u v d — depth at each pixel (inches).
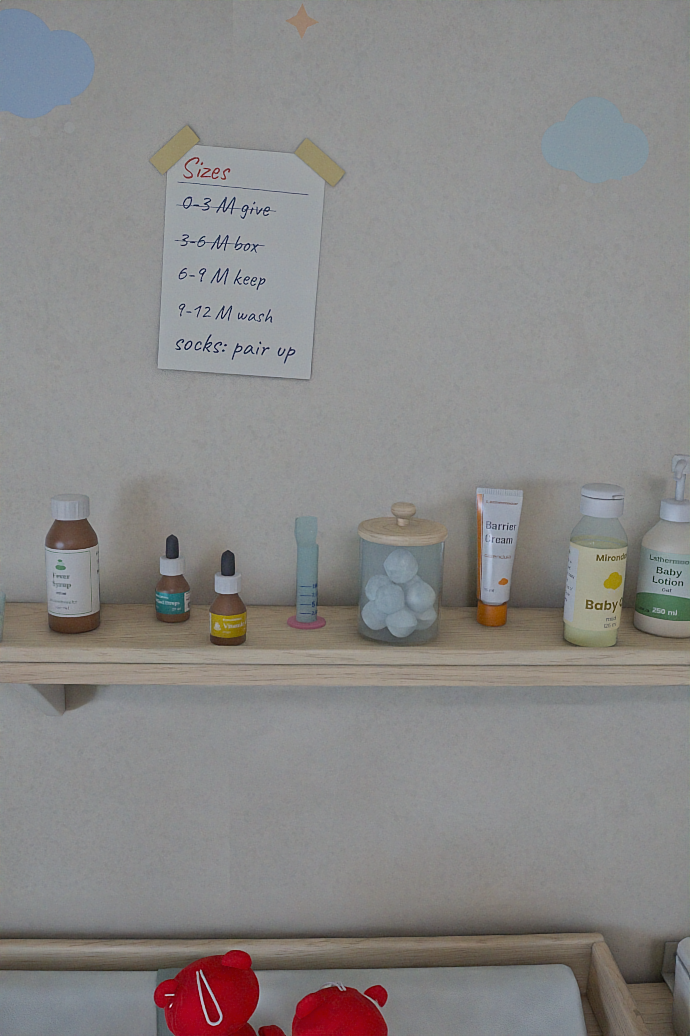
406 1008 39.20
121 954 41.44
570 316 37.83
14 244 35.96
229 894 42.54
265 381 37.68
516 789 42.24
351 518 39.09
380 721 41.13
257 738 40.96
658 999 43.18
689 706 41.88
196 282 36.64
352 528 39.19
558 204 36.86
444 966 42.55
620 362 38.36
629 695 41.58
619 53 35.75
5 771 40.61
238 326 37.09
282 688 40.53
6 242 35.93
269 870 42.39
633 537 40.01
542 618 38.89
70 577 34.93
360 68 35.34
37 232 35.92
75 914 42.32
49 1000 38.54
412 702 41.02
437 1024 38.83
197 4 34.50
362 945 42.15
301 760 41.31
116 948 41.41
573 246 37.24
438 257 37.03
